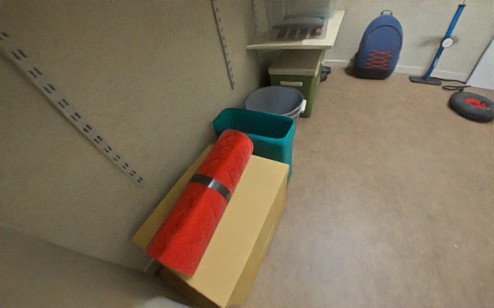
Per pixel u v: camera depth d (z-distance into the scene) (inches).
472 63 40.20
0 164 9.04
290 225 25.64
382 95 43.80
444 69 44.74
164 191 23.04
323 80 51.88
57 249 12.00
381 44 41.86
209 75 25.76
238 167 17.86
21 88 9.21
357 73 50.30
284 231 25.20
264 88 34.60
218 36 25.28
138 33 15.15
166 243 12.15
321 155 33.50
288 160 25.93
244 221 16.98
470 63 40.45
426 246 20.52
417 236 21.54
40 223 11.56
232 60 30.12
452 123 33.74
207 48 23.92
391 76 49.87
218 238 16.23
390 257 20.64
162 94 19.38
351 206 26.00
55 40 10.08
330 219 25.26
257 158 22.20
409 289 18.03
